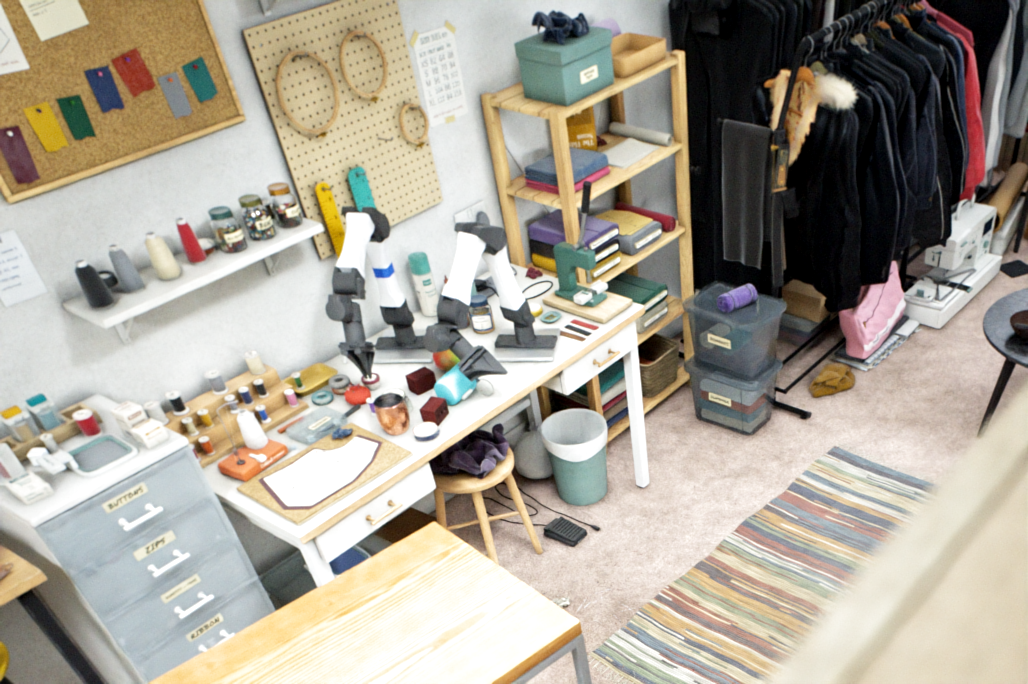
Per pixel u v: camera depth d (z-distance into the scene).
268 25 2.577
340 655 1.883
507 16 3.187
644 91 3.840
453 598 1.982
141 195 2.514
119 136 2.410
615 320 3.246
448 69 3.085
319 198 2.851
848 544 3.560
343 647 1.898
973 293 4.761
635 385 3.506
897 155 3.595
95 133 2.367
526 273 3.477
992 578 0.267
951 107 3.829
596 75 3.172
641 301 3.835
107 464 2.359
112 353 2.610
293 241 2.705
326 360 3.147
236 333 2.864
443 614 1.950
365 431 2.823
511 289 2.948
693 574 3.482
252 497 2.627
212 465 2.752
